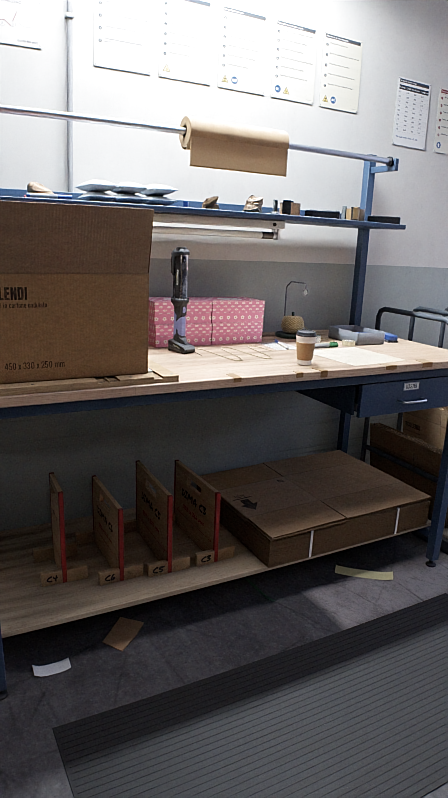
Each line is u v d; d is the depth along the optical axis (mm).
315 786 1352
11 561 1949
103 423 2268
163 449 2426
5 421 2084
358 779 1373
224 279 2356
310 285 2565
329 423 2829
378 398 1965
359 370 1831
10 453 2123
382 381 1947
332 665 1772
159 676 1702
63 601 1748
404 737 1502
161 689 1651
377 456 2857
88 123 1953
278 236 2187
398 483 2435
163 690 1647
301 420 2740
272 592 2153
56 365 1420
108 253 1397
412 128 2605
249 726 1526
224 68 2121
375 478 2478
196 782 1351
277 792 1333
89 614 1708
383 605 2096
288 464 2596
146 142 2063
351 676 1727
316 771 1393
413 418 2885
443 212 2832
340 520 2109
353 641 1886
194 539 2133
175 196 2168
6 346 1352
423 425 2833
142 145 2059
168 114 2073
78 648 1803
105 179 2030
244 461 2643
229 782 1355
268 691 1656
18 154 1875
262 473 2486
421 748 1468
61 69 1866
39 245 1312
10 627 1614
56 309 1385
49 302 1373
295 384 1774
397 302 2838
